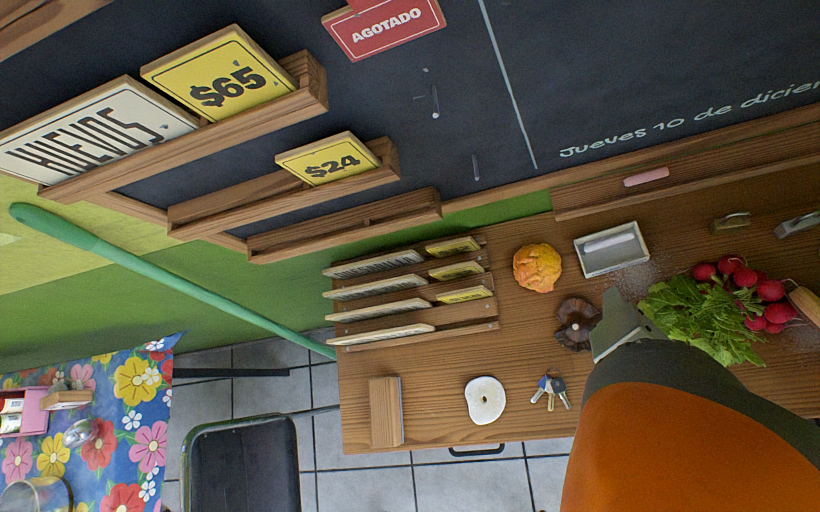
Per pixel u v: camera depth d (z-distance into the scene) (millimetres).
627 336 347
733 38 387
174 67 301
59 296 959
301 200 500
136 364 1201
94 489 1103
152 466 1175
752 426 190
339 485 1669
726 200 703
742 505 161
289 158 428
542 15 337
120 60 331
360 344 858
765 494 164
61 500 1094
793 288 647
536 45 367
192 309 1213
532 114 463
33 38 257
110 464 1103
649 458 185
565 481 231
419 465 1579
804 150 527
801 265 650
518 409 745
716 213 704
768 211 679
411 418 807
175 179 502
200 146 379
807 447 182
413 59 366
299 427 1781
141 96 324
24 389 1186
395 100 414
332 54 350
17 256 727
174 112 345
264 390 1878
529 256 768
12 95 352
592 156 569
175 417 2016
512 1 321
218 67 305
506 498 1455
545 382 737
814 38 400
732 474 170
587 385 308
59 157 383
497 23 339
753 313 627
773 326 627
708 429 191
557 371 737
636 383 249
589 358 724
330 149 422
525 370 755
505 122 471
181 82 315
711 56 407
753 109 505
